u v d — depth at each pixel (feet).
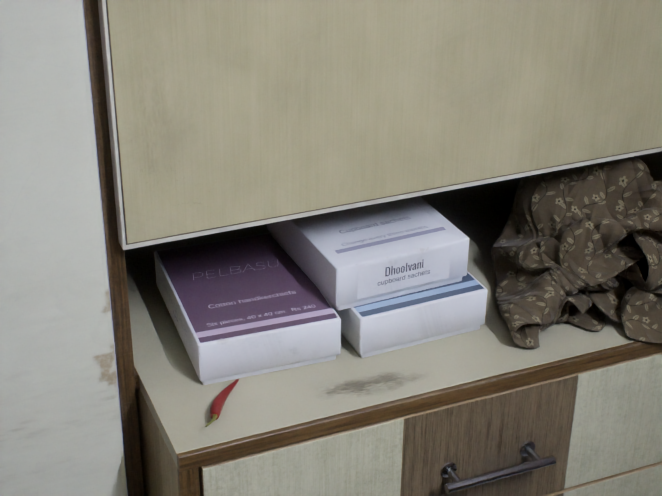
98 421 4.060
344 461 4.025
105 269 3.811
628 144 4.411
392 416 4.017
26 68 3.418
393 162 4.047
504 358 4.234
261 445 3.853
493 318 4.460
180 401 3.997
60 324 3.834
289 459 3.926
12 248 3.652
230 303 4.207
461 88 4.018
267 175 3.880
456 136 4.098
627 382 4.389
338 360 4.213
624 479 4.632
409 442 4.102
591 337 4.356
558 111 4.218
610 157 4.411
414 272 4.224
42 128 3.516
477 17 3.917
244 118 3.755
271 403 3.992
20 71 3.415
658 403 4.508
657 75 4.317
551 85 4.156
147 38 3.515
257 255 4.503
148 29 3.504
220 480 3.853
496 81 4.060
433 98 3.993
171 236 3.847
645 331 4.361
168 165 3.727
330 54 3.770
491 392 4.145
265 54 3.684
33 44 3.394
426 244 4.226
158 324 4.403
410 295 4.265
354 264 4.100
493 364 4.201
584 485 4.569
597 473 4.555
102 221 3.734
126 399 4.148
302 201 3.977
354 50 3.797
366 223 4.355
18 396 3.895
